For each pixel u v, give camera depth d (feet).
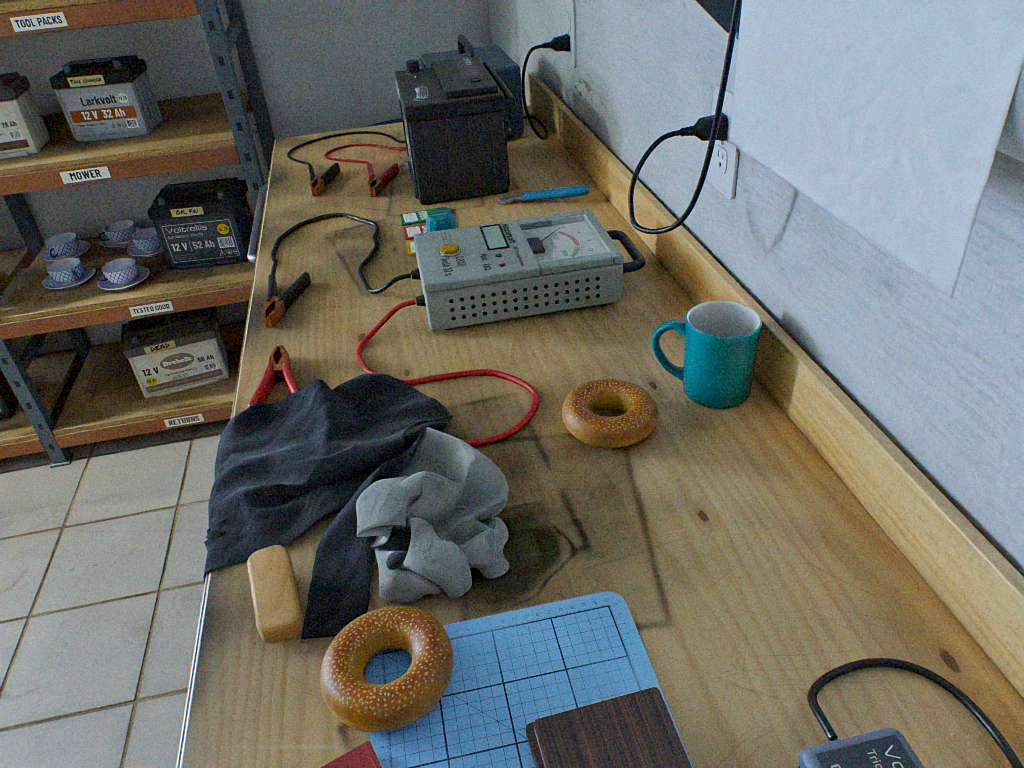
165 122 6.770
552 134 5.503
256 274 4.017
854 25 1.450
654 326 3.312
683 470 2.568
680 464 2.592
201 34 7.216
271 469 2.667
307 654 2.090
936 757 1.740
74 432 7.454
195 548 6.543
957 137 1.243
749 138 1.924
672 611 2.114
